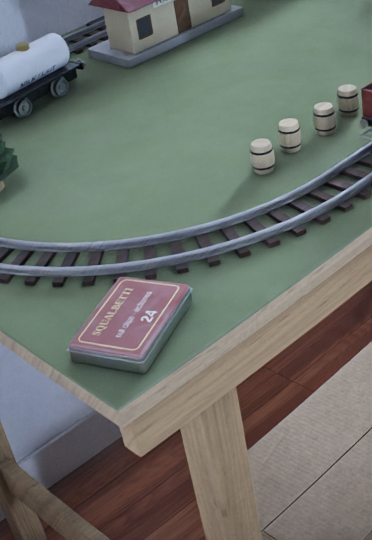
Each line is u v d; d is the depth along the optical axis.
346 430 1.343
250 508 0.873
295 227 0.813
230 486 0.840
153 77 1.147
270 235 0.807
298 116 1.004
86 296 0.775
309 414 1.383
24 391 1.489
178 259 0.790
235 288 0.758
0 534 1.489
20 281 0.806
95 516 1.507
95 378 0.684
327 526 1.193
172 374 0.681
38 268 0.799
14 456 1.509
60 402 1.551
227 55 1.175
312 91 1.052
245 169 0.921
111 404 0.658
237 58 1.163
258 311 0.730
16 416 1.491
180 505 1.508
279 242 0.801
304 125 0.984
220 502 0.840
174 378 0.683
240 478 0.847
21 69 1.075
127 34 1.180
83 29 1.304
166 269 0.793
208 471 0.827
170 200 0.890
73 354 0.696
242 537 0.878
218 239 0.822
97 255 0.817
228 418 0.808
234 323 0.719
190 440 0.824
